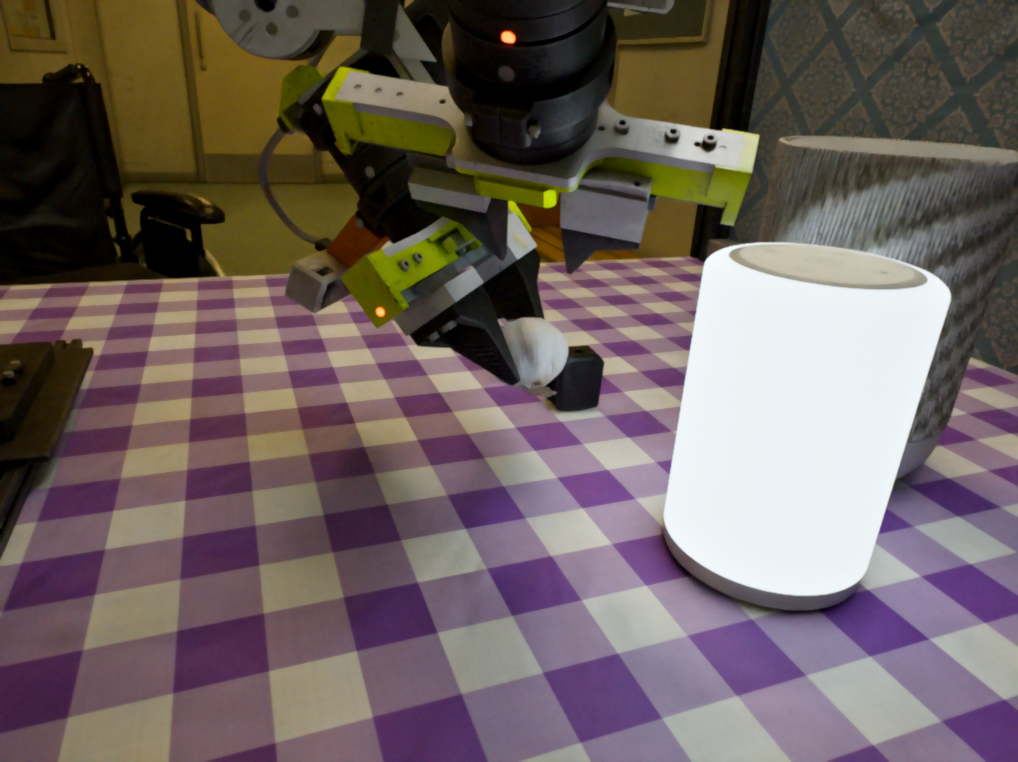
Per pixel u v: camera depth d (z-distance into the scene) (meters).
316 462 0.486
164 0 5.625
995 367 0.725
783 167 0.439
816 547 0.351
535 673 0.324
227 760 0.277
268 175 6.335
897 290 0.310
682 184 0.299
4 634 0.331
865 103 0.840
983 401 0.642
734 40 0.980
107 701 0.299
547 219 2.882
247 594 0.363
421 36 0.387
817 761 0.289
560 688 0.317
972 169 0.378
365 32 0.374
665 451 0.525
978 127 0.719
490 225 0.350
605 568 0.396
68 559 0.382
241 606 0.355
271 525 0.418
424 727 0.295
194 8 5.681
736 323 0.332
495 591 0.374
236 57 5.906
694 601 0.374
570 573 0.390
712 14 2.017
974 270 0.404
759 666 0.335
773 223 0.451
